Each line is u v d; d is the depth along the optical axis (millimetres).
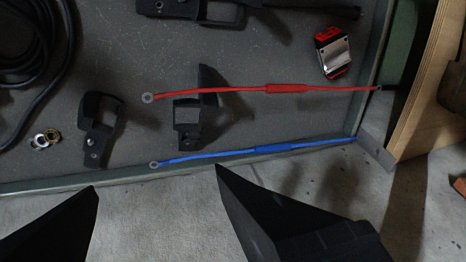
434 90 352
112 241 299
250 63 300
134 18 230
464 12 274
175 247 302
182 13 235
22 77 219
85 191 111
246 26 271
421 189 394
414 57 640
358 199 378
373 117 599
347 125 412
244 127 354
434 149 477
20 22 189
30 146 264
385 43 579
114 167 327
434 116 398
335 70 319
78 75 243
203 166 345
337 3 283
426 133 421
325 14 288
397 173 430
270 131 373
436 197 377
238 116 340
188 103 243
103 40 232
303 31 294
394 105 666
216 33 266
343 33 297
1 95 219
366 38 326
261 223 67
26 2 175
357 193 389
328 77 347
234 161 357
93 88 257
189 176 409
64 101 253
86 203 109
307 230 60
